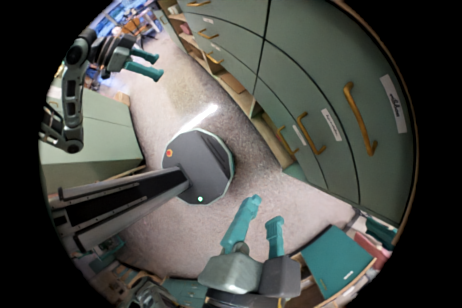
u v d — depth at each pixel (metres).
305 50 0.089
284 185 0.836
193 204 0.648
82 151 0.248
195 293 0.595
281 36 0.099
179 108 0.928
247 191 0.870
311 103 0.169
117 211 0.158
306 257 0.590
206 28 0.221
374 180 0.064
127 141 0.762
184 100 0.923
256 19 0.093
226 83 0.766
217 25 0.176
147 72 0.139
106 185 0.166
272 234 0.122
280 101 0.275
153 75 0.155
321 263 0.392
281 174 0.839
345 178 0.157
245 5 0.066
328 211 0.771
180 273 0.995
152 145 0.966
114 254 1.529
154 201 0.316
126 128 0.804
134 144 0.847
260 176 0.858
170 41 0.966
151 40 1.035
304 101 0.185
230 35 0.192
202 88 0.903
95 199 0.110
